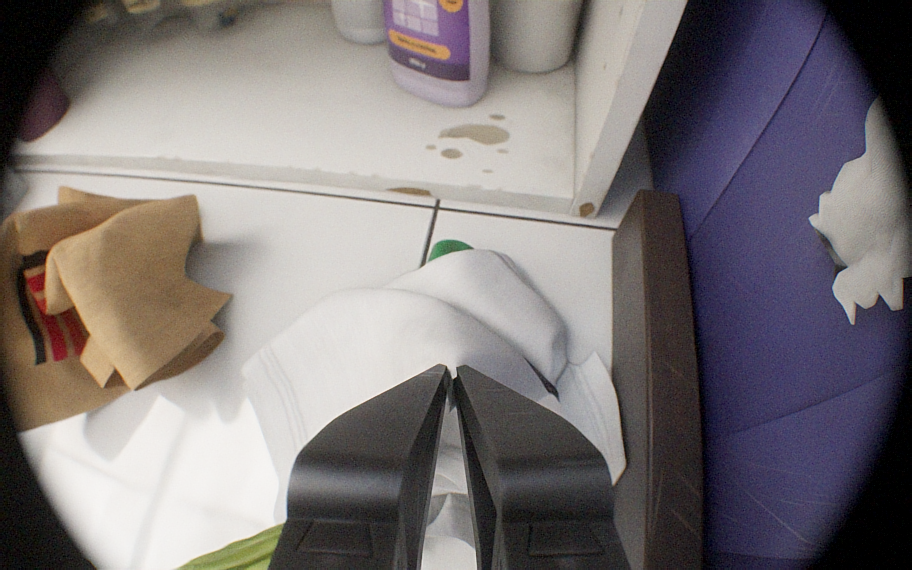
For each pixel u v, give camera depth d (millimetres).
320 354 221
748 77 154
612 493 65
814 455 98
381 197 292
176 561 179
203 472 202
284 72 343
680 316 185
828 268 106
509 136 294
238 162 289
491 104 312
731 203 170
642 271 200
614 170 235
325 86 330
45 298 195
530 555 59
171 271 236
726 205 175
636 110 197
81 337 222
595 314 243
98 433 210
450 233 275
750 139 153
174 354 199
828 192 94
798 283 120
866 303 78
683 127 234
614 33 198
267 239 275
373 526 64
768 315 135
